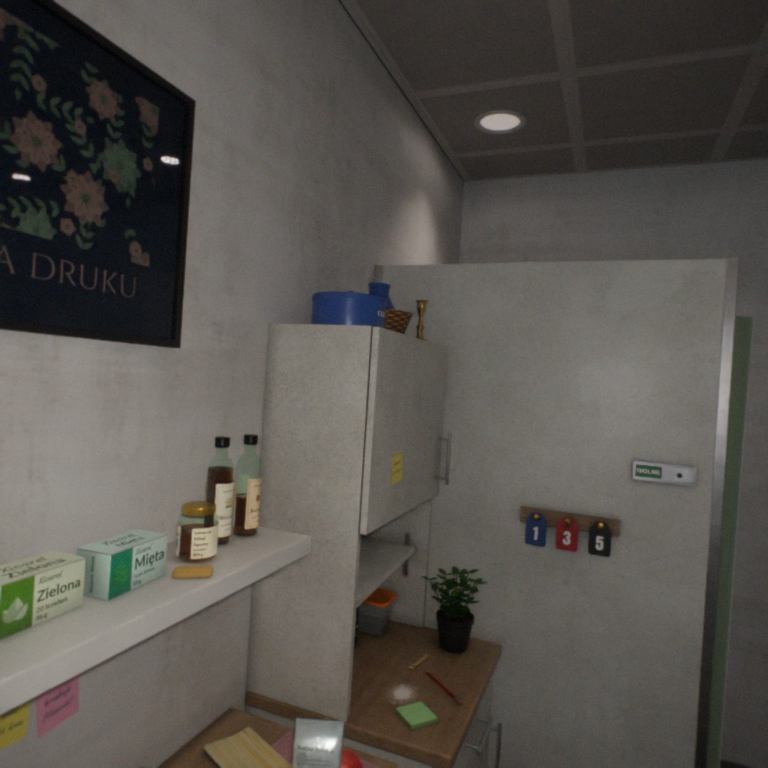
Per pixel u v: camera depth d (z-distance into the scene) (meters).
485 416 1.877
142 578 0.916
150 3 1.030
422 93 2.185
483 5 1.661
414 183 2.376
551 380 1.800
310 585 1.375
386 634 1.808
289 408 1.409
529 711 1.803
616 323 1.731
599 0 1.610
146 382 1.075
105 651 0.750
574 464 1.768
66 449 0.925
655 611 1.674
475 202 3.079
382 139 2.039
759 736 2.535
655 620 1.673
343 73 1.734
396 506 1.505
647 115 2.249
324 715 1.354
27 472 0.865
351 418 1.343
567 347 1.784
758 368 2.567
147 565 0.925
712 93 2.058
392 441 1.448
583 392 1.763
